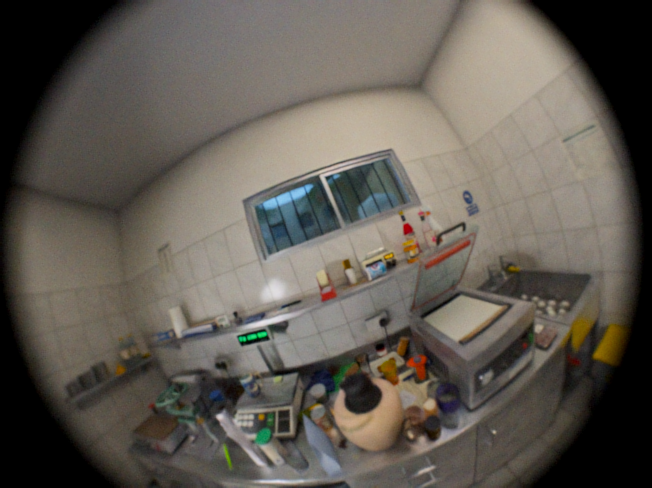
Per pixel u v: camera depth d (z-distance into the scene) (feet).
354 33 1.963
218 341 3.240
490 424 0.884
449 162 3.429
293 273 3.324
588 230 1.071
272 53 2.072
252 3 1.056
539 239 2.167
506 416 0.874
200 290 3.347
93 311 2.098
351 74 3.098
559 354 0.892
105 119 1.388
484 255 3.215
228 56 1.797
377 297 3.240
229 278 3.351
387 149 3.506
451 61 2.242
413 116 3.563
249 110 3.333
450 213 3.326
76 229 2.065
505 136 2.181
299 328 3.232
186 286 3.364
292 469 1.011
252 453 1.065
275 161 3.530
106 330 2.264
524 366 1.012
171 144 3.015
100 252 2.733
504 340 1.049
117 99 1.281
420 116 3.562
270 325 3.250
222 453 1.223
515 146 2.062
